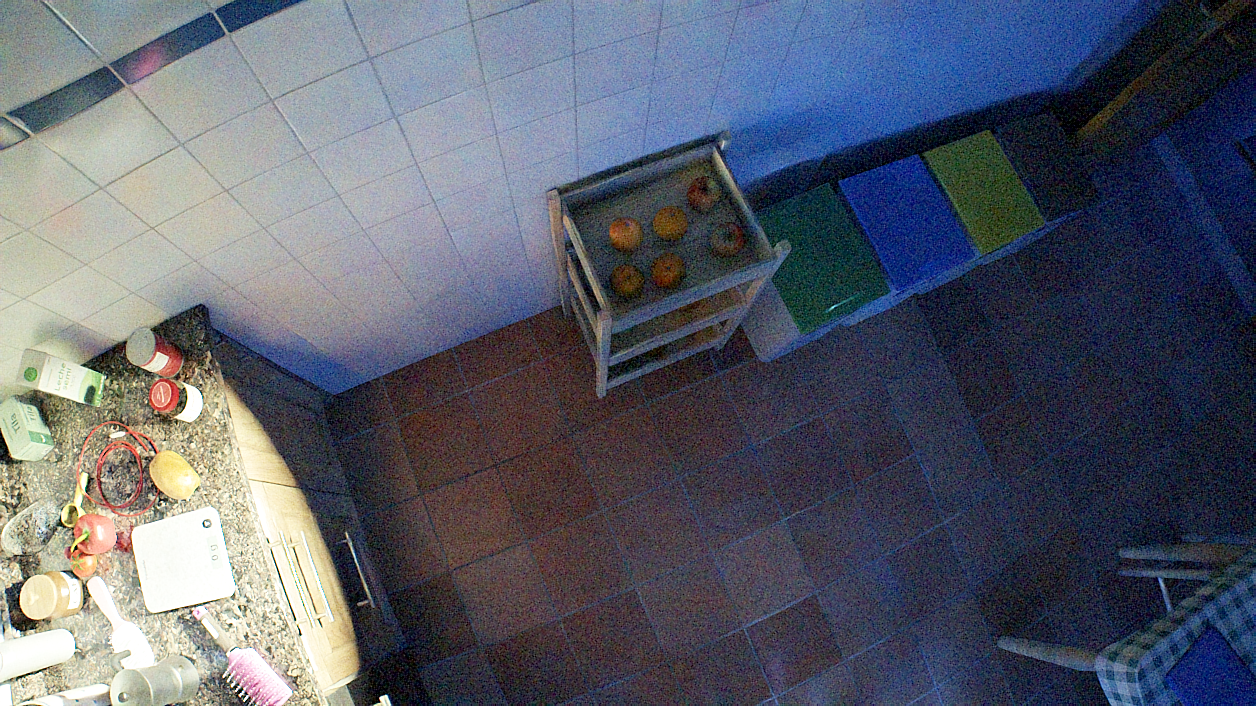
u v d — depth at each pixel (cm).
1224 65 176.2
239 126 84.5
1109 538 203.7
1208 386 220.6
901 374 216.8
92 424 114.0
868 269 174.2
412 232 136.0
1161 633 126.5
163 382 106.3
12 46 54.3
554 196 138.6
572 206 148.1
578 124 124.1
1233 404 219.1
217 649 104.7
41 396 114.8
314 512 152.7
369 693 125.9
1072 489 208.2
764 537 201.8
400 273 150.9
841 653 192.9
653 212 150.5
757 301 193.1
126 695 85.4
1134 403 217.4
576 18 95.5
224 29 67.6
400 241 137.3
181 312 121.1
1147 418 216.0
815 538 202.1
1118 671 126.8
